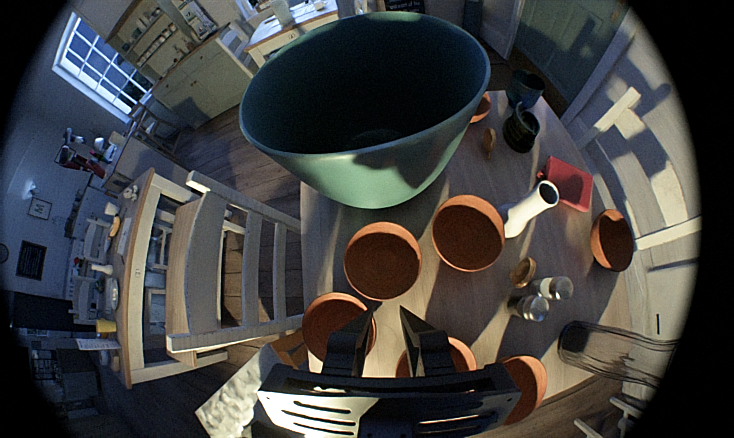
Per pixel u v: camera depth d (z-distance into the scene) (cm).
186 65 139.0
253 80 22.5
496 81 121.7
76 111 127.8
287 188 139.9
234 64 157.2
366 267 32.8
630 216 21.3
